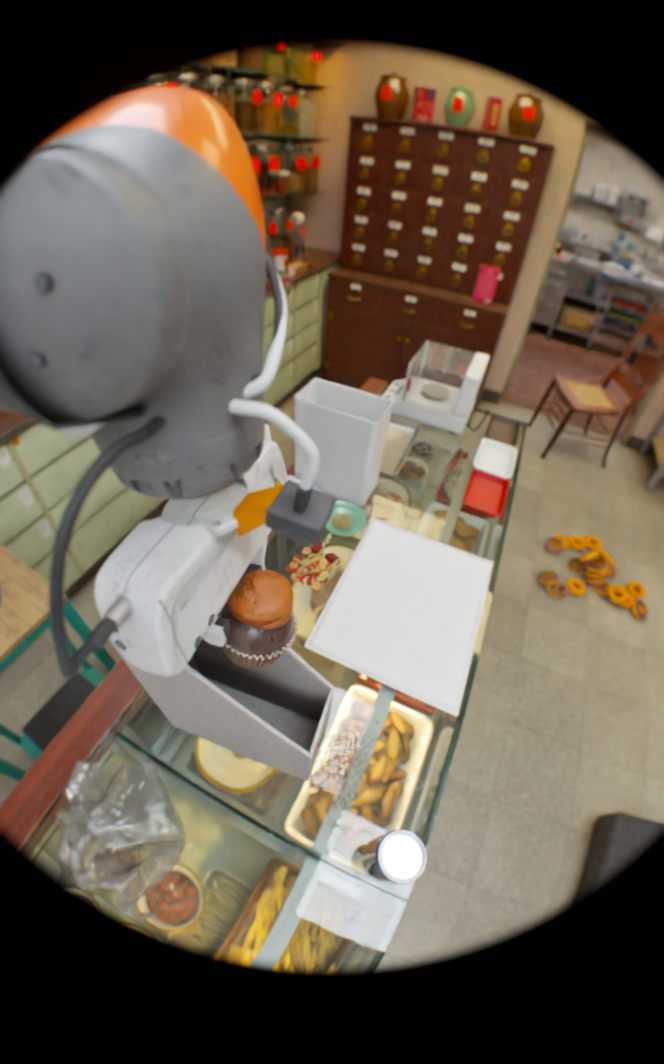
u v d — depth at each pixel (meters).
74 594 1.810
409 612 0.790
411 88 2.195
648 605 1.975
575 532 2.325
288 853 0.658
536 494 2.545
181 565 0.224
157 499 2.065
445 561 0.887
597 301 5.564
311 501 0.258
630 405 2.469
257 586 0.325
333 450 0.914
